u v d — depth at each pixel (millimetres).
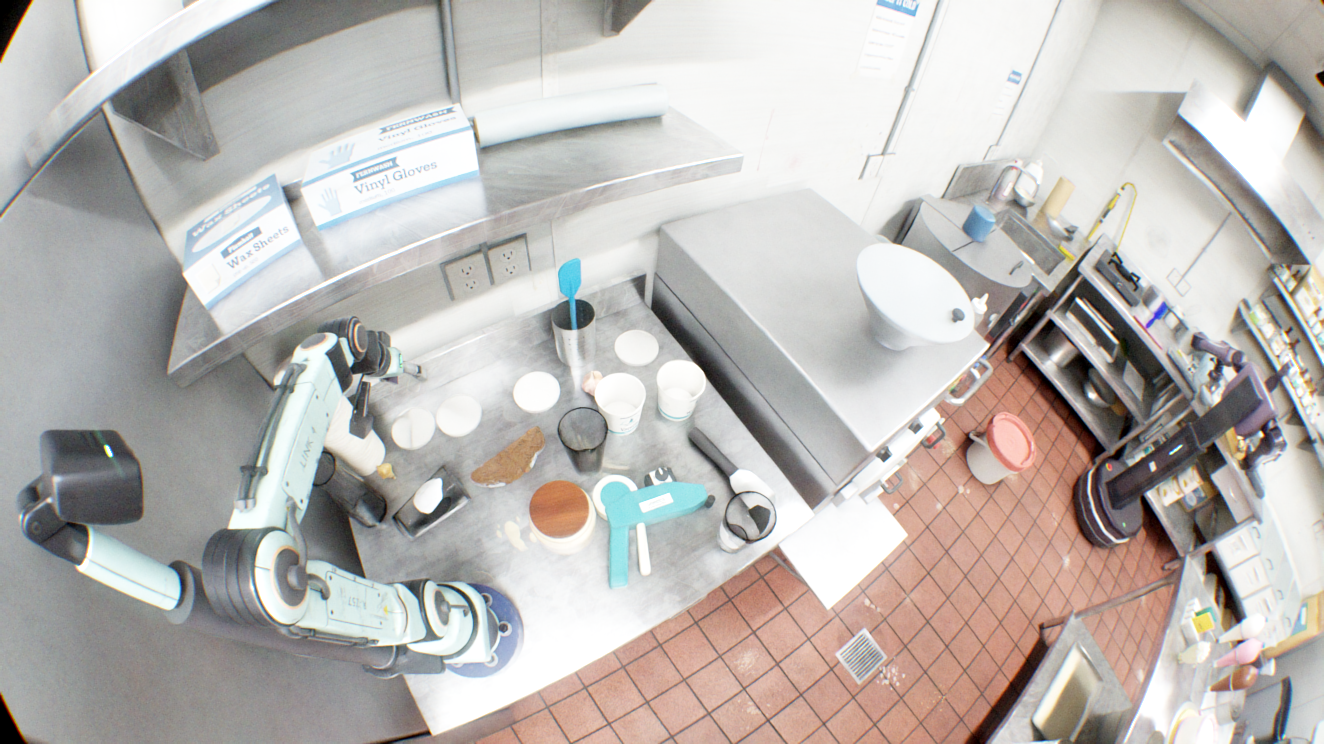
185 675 175
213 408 430
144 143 246
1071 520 1876
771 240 1022
